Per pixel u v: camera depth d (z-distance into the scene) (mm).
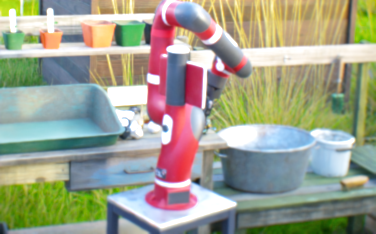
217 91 3291
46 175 3051
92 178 3115
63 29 3658
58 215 4413
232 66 3107
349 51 4096
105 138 3134
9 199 4257
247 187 3582
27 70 7613
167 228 2773
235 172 3589
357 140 4234
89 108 3512
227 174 3635
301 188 3679
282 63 3977
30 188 4698
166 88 2905
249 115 5656
